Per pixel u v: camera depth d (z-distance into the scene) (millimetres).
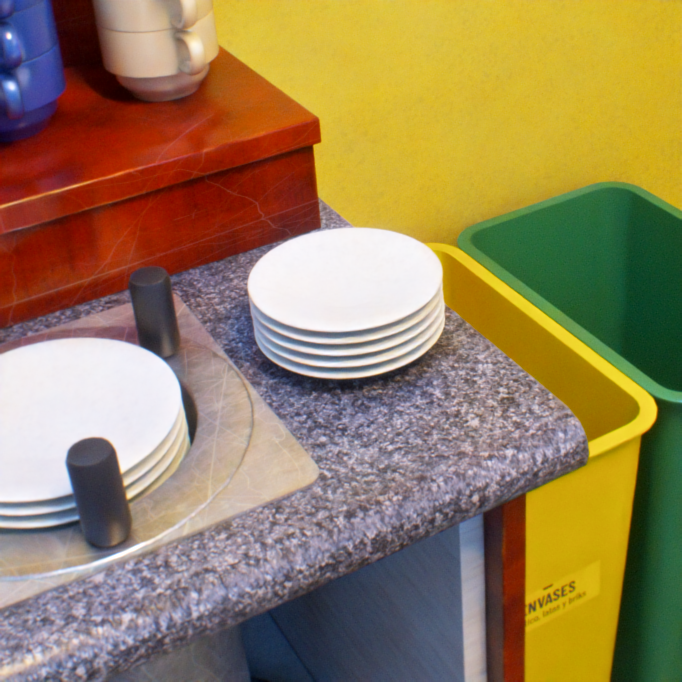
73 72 924
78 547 585
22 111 767
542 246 1529
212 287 805
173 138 806
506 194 1515
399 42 1342
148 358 700
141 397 674
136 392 679
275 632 1217
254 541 591
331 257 751
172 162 780
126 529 585
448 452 645
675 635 1344
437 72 1385
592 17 1475
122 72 840
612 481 1143
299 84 1296
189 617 562
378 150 1385
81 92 887
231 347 742
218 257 835
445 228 1485
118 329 757
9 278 758
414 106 1387
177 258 818
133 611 555
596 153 1570
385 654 940
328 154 1351
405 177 1421
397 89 1365
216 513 606
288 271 735
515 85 1453
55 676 533
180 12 823
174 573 573
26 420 667
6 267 754
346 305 706
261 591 579
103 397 682
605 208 1560
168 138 807
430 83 1386
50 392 688
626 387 1172
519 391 690
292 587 588
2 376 693
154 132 816
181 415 665
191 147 792
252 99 859
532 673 1217
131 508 609
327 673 1113
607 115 1553
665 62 1571
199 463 639
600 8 1476
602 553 1188
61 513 611
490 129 1460
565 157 1544
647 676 1385
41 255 763
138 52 828
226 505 611
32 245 757
